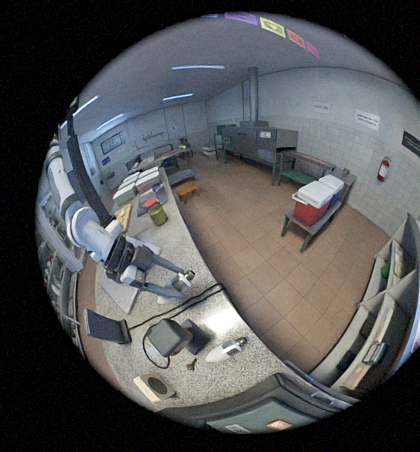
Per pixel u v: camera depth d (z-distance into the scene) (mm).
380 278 896
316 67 870
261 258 1438
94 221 99
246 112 3150
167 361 158
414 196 755
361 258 1283
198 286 358
